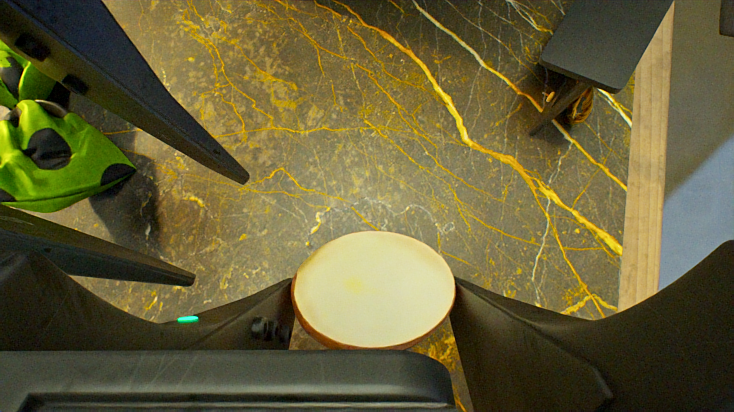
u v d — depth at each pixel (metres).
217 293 0.196
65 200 0.187
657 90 0.219
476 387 0.114
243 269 0.199
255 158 0.211
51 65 0.101
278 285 0.129
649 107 0.217
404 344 0.120
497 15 0.229
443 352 0.189
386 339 0.120
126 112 0.111
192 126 0.105
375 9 0.231
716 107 1.206
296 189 0.208
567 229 0.202
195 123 0.105
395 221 0.203
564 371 0.064
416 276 0.130
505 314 0.088
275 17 0.230
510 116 0.216
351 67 0.223
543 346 0.071
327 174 0.209
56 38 0.076
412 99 0.218
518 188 0.207
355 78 0.221
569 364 0.063
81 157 0.190
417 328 0.121
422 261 0.133
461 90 0.219
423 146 0.212
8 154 0.174
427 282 0.129
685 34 1.262
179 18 0.231
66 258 0.087
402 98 0.218
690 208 1.138
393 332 0.121
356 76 0.222
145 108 0.094
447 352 0.189
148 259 0.115
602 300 0.194
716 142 1.182
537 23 0.228
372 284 0.130
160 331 0.060
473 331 0.114
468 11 0.230
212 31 0.229
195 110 0.218
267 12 0.231
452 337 0.191
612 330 0.053
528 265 0.198
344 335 0.121
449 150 0.212
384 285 0.129
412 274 0.131
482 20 0.229
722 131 1.189
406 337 0.120
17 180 0.177
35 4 0.071
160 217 0.205
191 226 0.204
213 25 0.229
